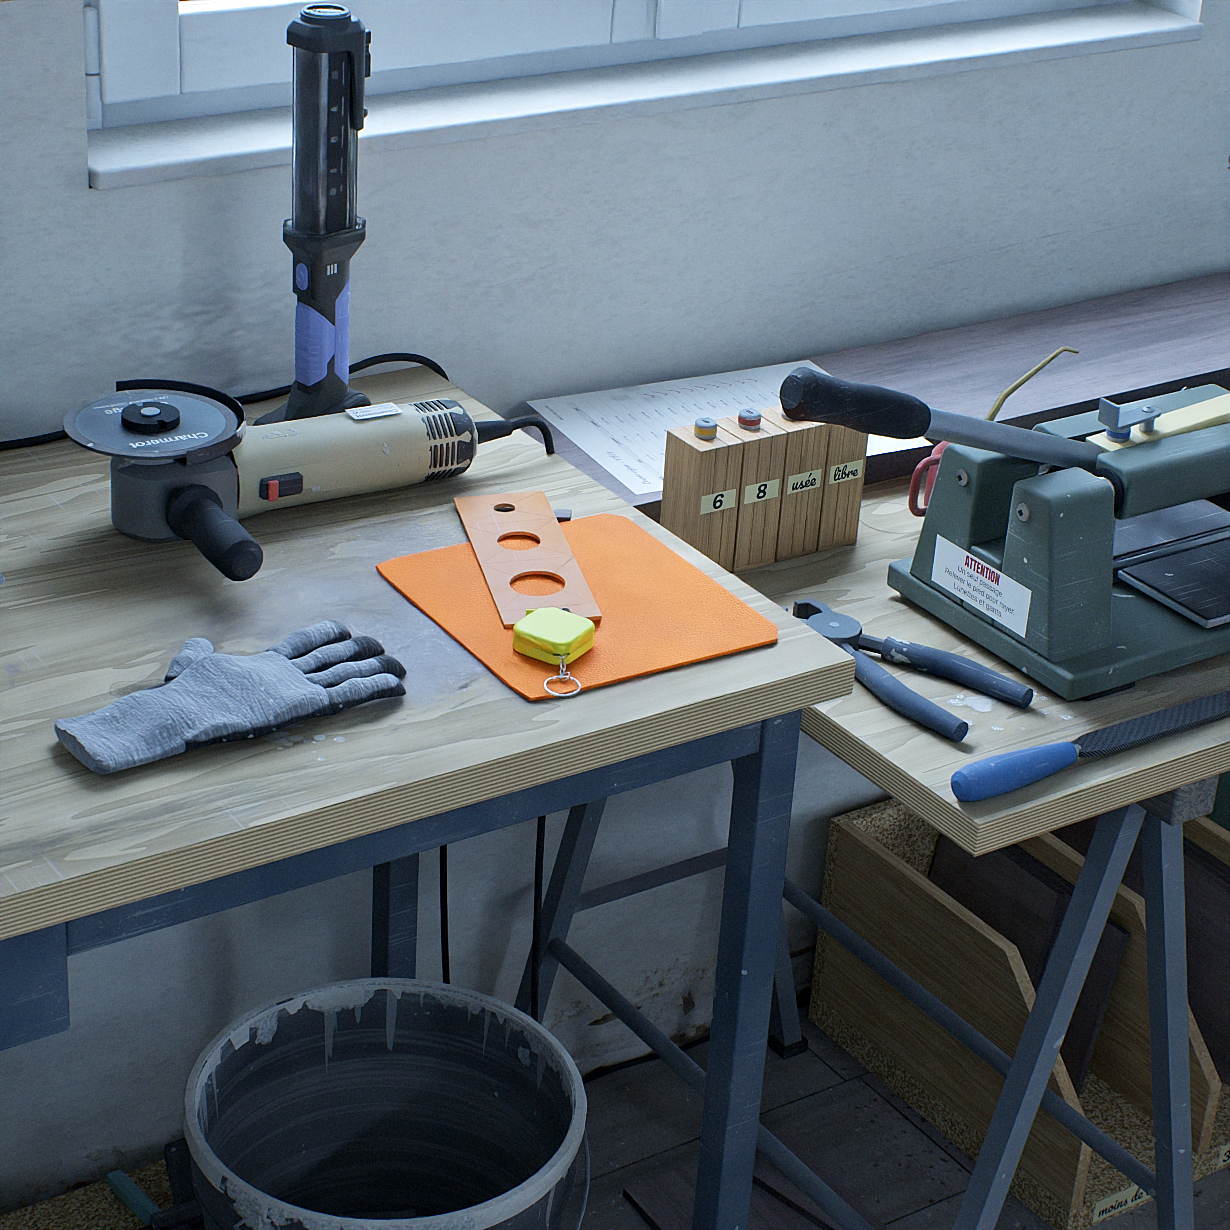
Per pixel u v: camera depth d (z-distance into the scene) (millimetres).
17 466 2026
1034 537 1956
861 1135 2725
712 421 2090
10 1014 1565
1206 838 2817
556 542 1939
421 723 1710
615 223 2339
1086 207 2668
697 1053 2833
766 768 1856
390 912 2428
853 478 2175
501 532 1953
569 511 1995
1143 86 2642
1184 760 1920
